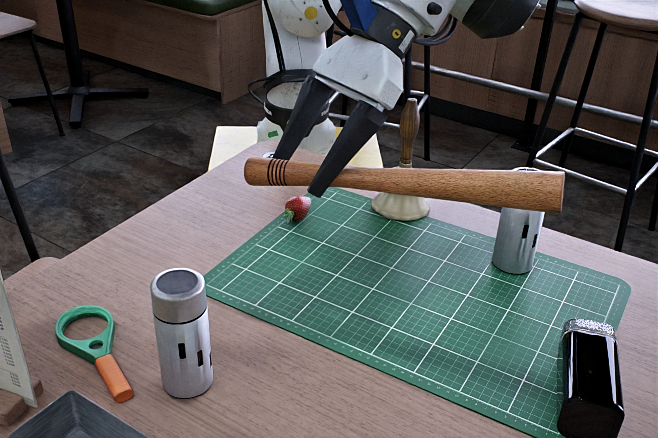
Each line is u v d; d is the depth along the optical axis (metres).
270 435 0.662
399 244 0.927
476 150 2.824
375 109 0.654
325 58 0.720
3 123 1.273
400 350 0.760
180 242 0.921
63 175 2.562
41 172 2.576
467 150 2.822
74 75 3.022
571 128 2.368
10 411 0.658
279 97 1.263
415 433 0.669
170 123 2.951
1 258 2.133
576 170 2.707
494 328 0.794
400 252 0.912
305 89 0.730
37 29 3.615
